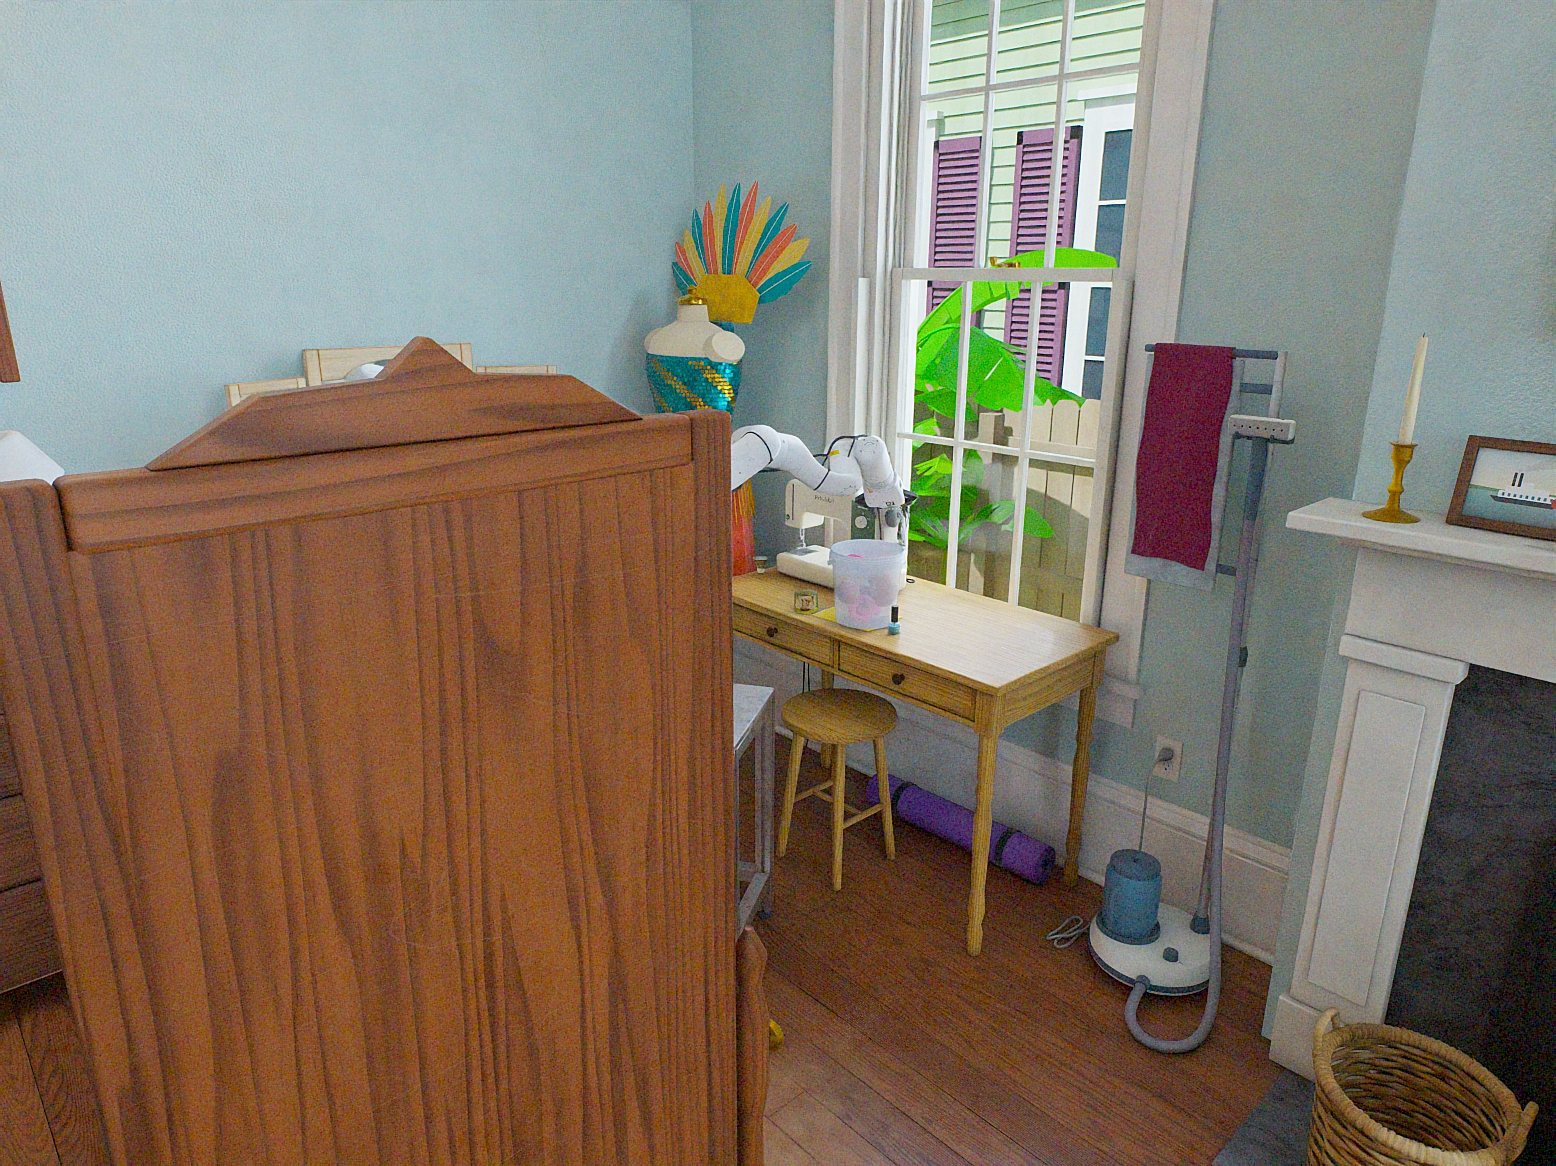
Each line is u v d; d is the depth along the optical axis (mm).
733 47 3275
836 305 3139
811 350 3280
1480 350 1715
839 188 3042
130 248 2466
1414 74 1957
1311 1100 2070
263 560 579
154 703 556
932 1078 2126
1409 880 1920
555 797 756
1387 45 1980
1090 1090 2099
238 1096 637
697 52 3402
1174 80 2273
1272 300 2225
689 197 3540
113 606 533
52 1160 1914
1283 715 2383
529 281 3197
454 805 699
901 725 3276
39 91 2288
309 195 2712
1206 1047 2218
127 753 552
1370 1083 1946
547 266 3228
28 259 2338
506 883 743
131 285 2484
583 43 3151
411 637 651
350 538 610
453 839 704
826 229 3133
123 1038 580
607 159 3292
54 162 2332
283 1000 644
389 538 627
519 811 737
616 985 840
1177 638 2541
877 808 2850
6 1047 2192
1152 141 2332
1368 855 1958
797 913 2672
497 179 3056
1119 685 2633
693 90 3452
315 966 654
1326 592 2259
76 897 548
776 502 3545
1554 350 1642
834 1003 2343
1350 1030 1905
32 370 2386
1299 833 2102
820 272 3186
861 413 3142
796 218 3217
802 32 3053
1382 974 1989
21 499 494
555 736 744
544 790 748
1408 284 1773
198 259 2569
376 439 610
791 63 3108
